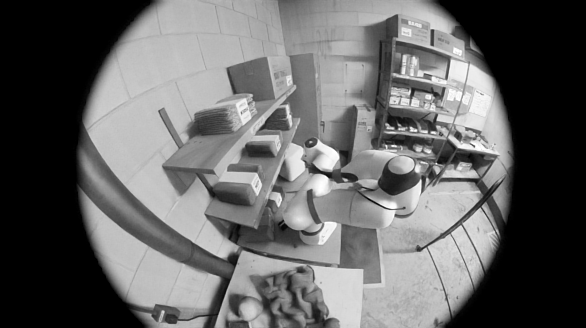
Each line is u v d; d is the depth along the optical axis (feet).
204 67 1.695
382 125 5.326
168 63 1.096
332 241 2.517
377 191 1.133
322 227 2.118
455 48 2.163
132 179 0.915
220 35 1.777
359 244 4.819
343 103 6.504
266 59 1.953
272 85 2.249
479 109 3.765
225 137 1.454
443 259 3.261
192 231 1.706
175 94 1.333
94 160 0.399
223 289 2.151
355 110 6.020
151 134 1.115
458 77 3.522
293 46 5.091
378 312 2.786
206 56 1.653
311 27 4.377
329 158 2.098
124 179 0.823
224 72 2.146
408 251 4.086
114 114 0.645
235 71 2.164
